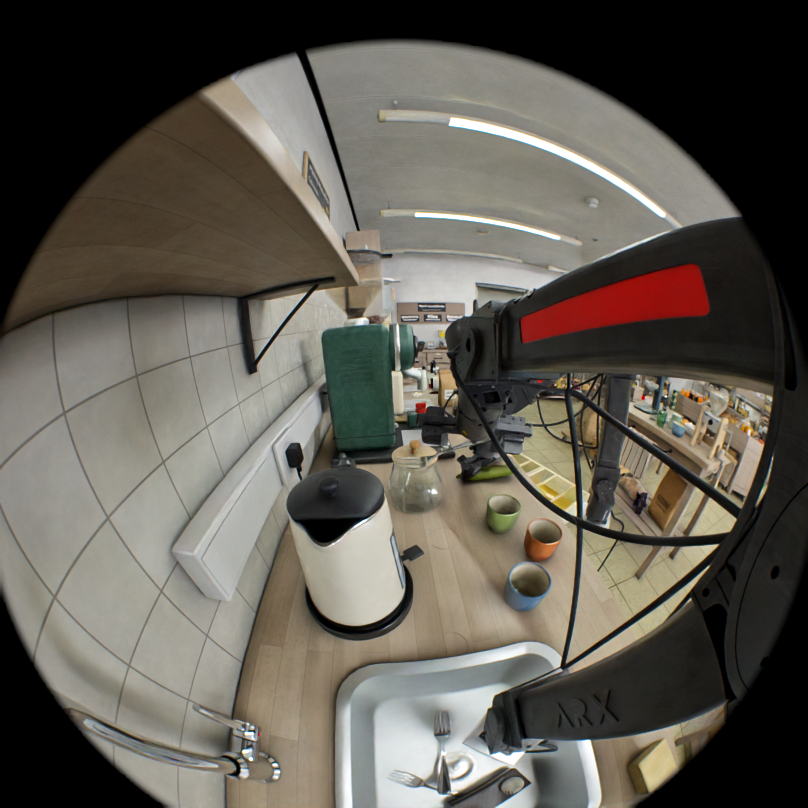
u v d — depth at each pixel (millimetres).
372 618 322
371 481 313
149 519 180
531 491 191
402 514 588
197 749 87
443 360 3894
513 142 557
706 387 3371
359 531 265
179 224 66
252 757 113
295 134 299
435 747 248
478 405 245
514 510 519
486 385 258
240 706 203
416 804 136
